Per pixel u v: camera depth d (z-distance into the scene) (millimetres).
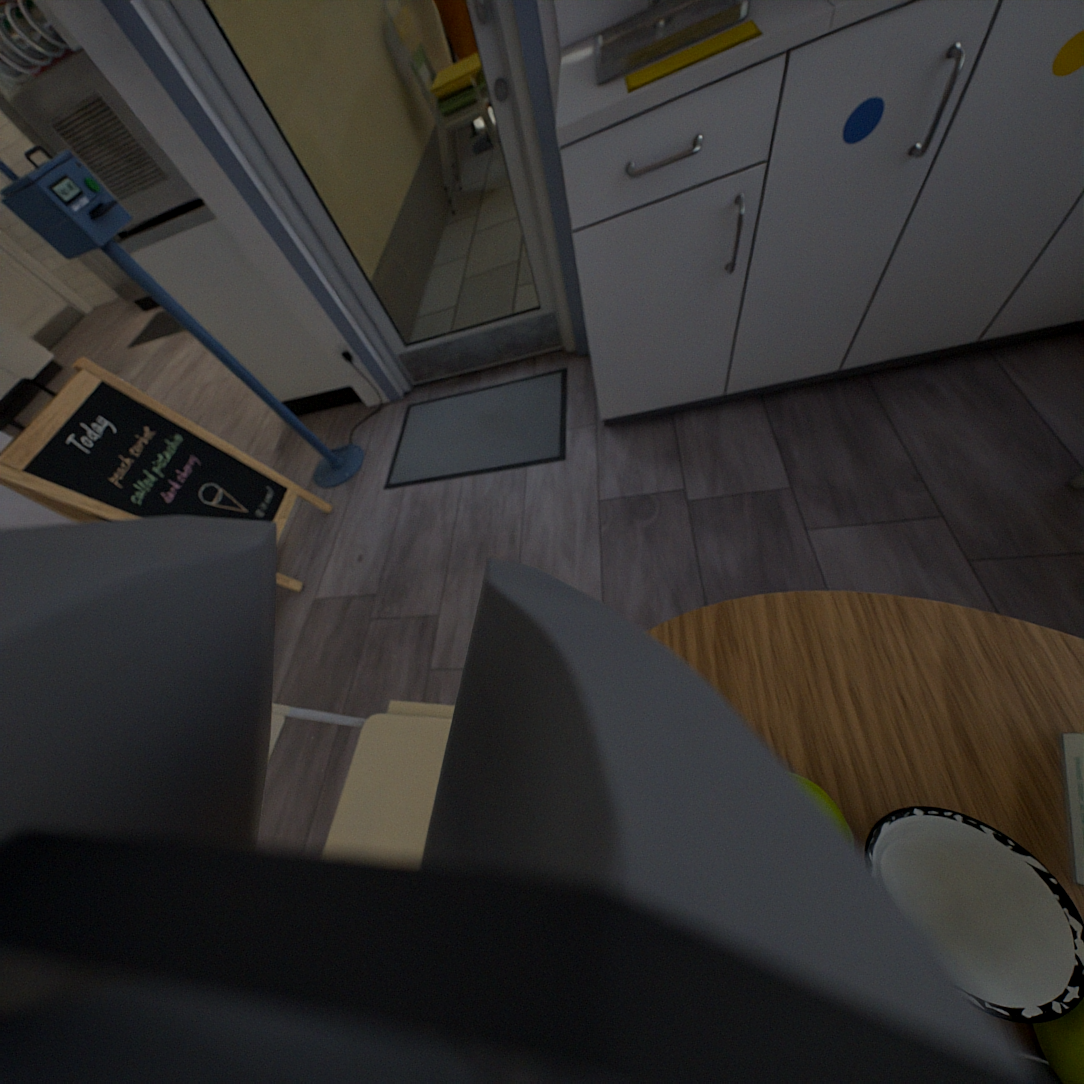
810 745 371
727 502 1327
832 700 382
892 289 1133
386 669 1402
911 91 830
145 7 1176
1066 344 1261
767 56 792
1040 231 1015
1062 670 351
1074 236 1021
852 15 749
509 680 52
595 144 907
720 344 1278
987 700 354
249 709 63
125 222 1255
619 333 1259
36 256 4600
